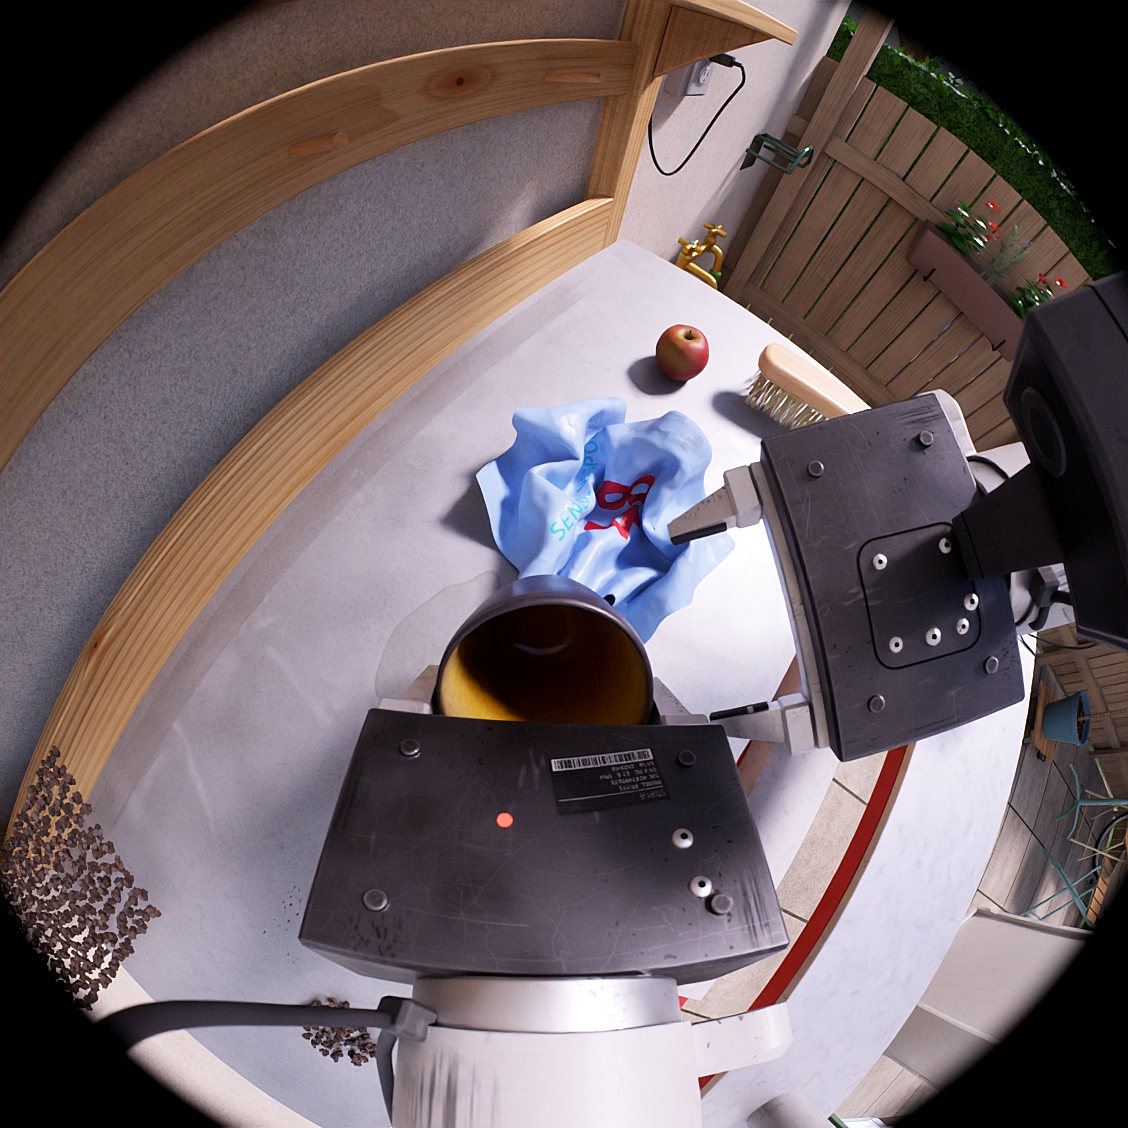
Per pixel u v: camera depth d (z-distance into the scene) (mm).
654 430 339
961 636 108
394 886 85
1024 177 772
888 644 120
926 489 119
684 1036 59
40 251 70
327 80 124
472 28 162
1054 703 1196
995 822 402
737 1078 272
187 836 265
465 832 101
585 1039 53
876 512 127
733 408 463
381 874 87
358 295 330
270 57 98
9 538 142
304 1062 202
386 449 396
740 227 1211
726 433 450
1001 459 107
